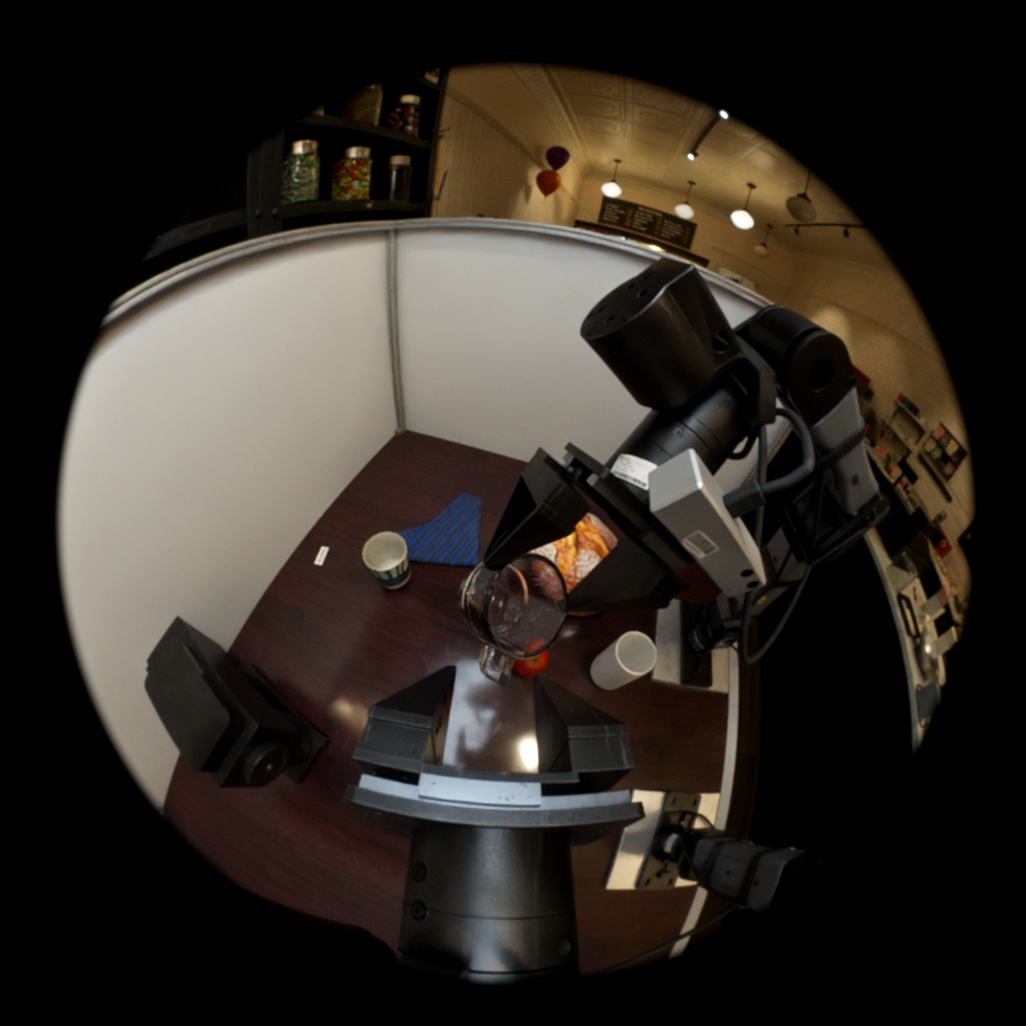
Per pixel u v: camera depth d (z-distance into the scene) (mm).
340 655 476
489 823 68
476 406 776
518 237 449
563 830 74
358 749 83
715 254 3966
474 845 64
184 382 237
